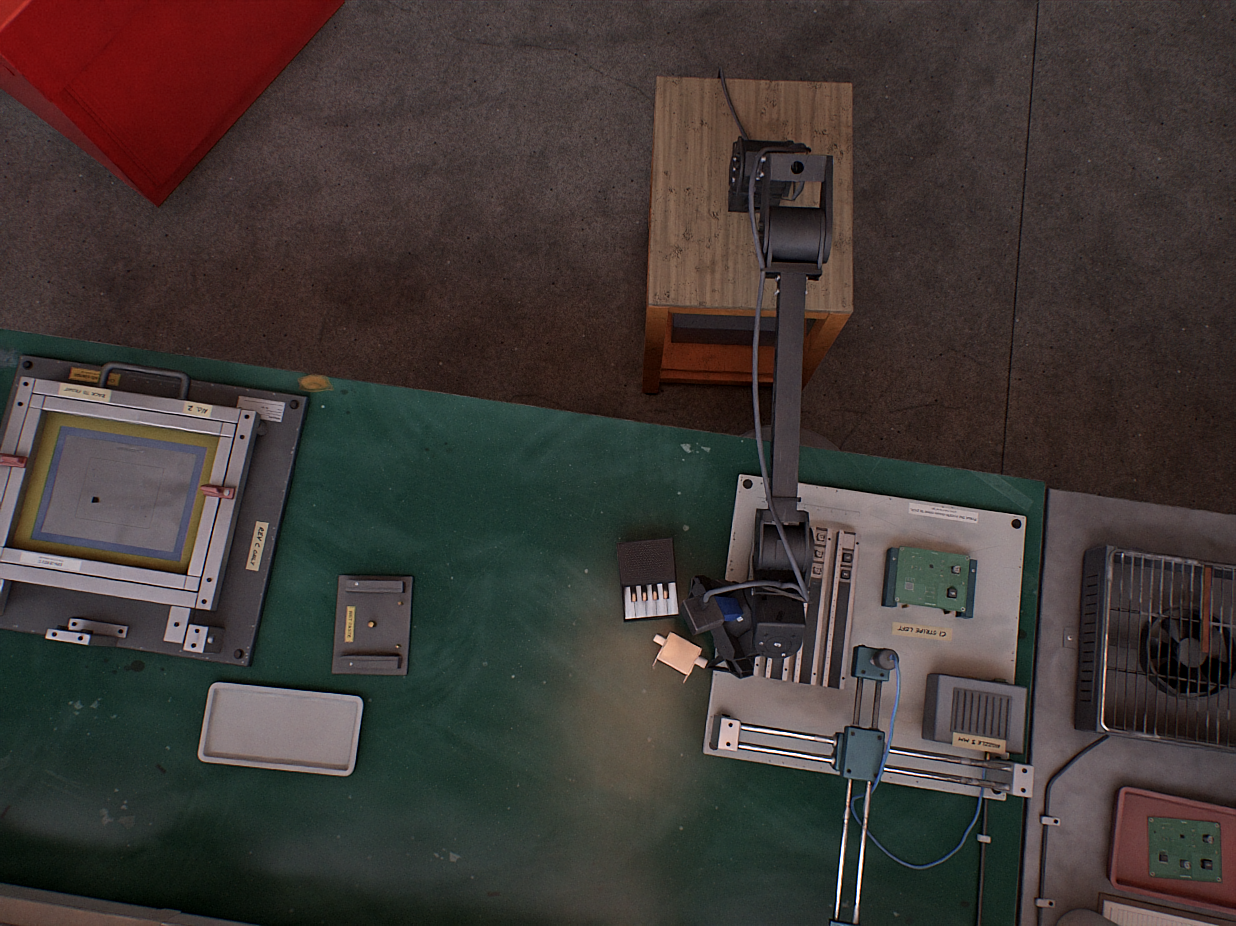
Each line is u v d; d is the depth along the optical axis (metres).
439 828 1.437
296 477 1.539
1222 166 2.461
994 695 1.396
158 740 1.462
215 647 1.449
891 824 1.436
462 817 1.440
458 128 2.487
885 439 2.327
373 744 1.460
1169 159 2.465
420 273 2.411
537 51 2.528
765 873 1.424
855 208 2.442
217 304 2.397
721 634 1.372
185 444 1.492
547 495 1.532
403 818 1.440
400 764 1.454
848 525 1.508
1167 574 1.532
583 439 1.549
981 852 1.421
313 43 2.534
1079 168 2.461
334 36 2.538
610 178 2.459
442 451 1.546
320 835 1.435
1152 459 2.316
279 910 1.415
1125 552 1.468
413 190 2.454
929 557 1.470
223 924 1.352
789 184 1.647
